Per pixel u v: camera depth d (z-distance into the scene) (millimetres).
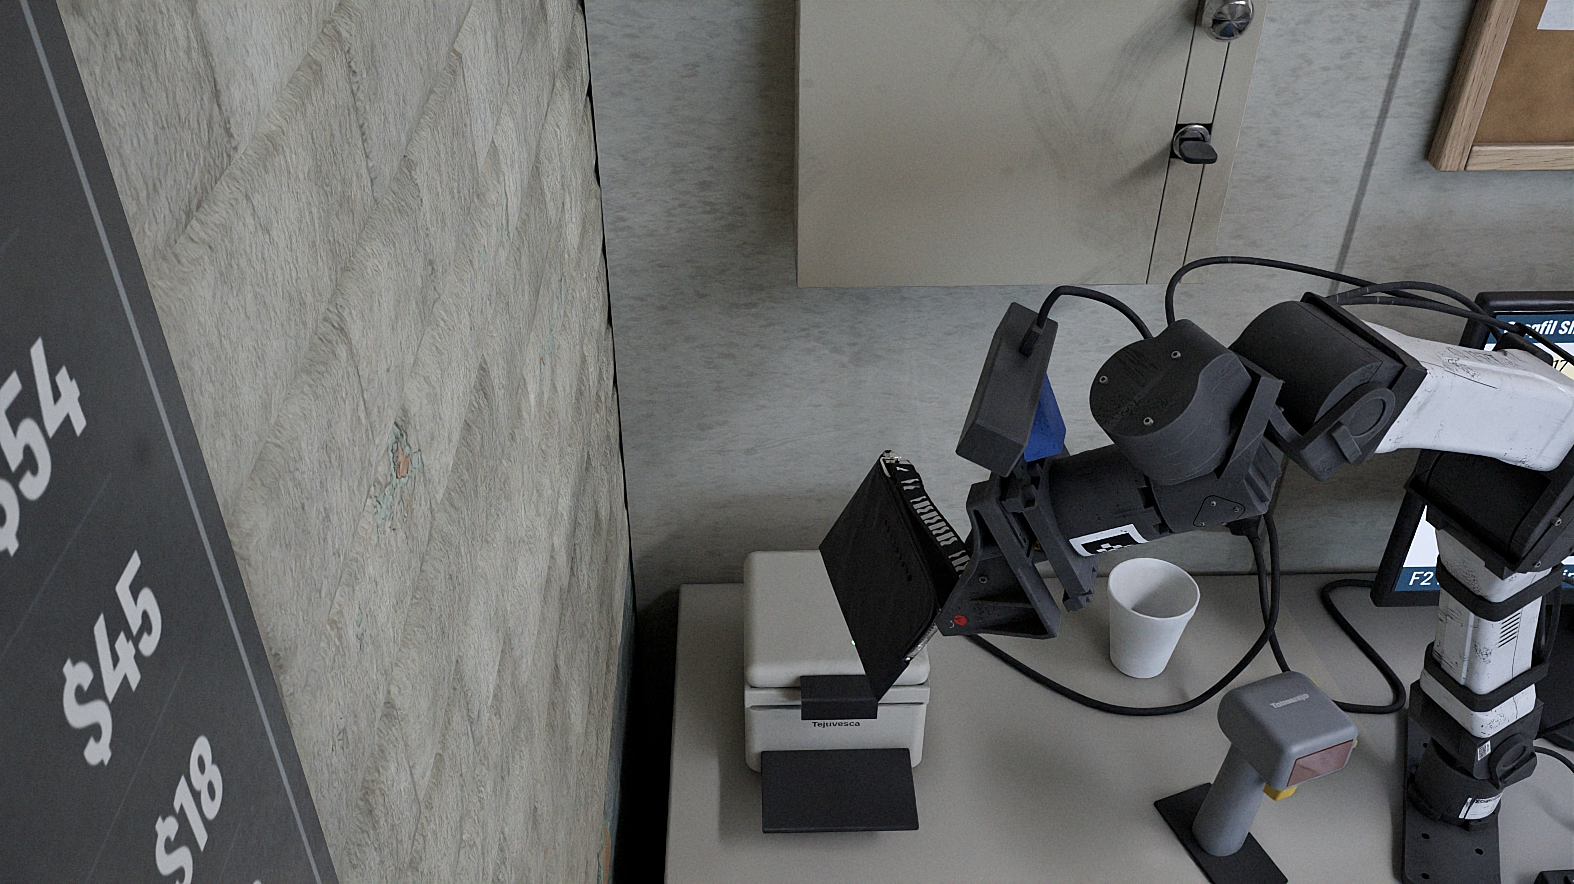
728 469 1274
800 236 1026
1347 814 1133
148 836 260
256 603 338
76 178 236
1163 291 1172
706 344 1190
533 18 782
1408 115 1082
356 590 425
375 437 447
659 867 1634
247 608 311
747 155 1084
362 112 437
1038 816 1128
